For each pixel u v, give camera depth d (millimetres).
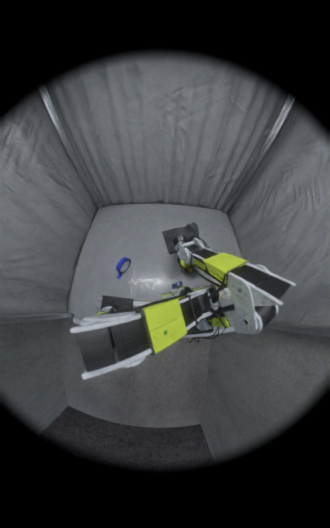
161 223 709
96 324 91
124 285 553
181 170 516
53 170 279
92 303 509
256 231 480
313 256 162
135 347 104
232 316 164
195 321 182
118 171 521
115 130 279
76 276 565
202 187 613
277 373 199
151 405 700
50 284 385
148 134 316
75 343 1027
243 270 150
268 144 194
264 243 418
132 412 621
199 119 219
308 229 172
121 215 744
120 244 647
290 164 157
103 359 76
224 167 435
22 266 232
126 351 95
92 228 704
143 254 621
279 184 253
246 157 335
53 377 597
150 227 696
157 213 747
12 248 185
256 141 225
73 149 314
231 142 286
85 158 391
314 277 150
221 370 693
